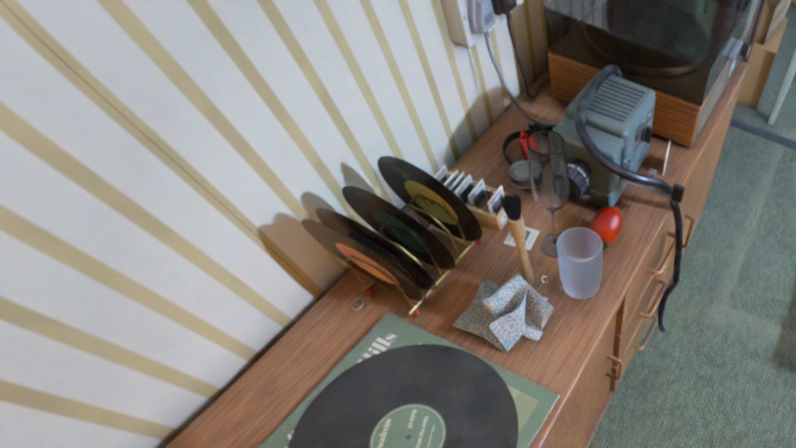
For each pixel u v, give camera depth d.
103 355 0.477
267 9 0.489
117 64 0.406
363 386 0.607
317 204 0.624
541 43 0.977
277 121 0.536
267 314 0.621
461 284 0.712
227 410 0.579
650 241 0.802
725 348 1.576
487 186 0.772
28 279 0.409
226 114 0.489
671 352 1.541
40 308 0.423
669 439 1.394
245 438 0.566
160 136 0.448
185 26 0.436
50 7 0.363
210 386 0.590
